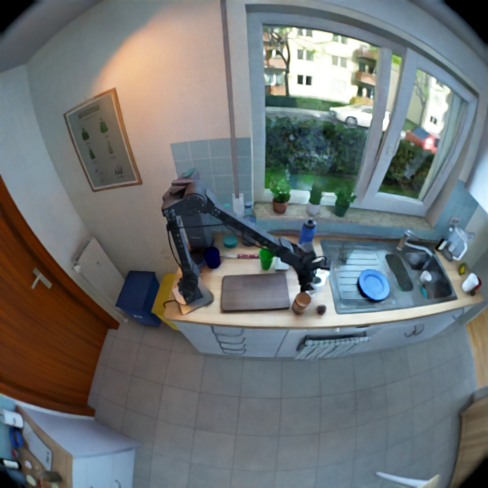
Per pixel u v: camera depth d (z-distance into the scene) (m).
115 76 0.558
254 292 0.935
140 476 0.730
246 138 0.817
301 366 1.448
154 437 1.035
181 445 1.010
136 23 0.360
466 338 1.144
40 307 0.911
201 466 0.884
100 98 0.622
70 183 1.015
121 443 0.806
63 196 1.053
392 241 1.126
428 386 1.006
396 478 0.358
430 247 1.024
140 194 1.087
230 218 0.597
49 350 0.913
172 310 0.903
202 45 0.494
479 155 0.463
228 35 0.459
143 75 0.580
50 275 1.019
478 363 0.836
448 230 0.981
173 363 1.515
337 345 0.933
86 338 1.367
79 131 0.739
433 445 0.506
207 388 1.368
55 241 1.017
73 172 0.952
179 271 1.063
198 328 1.004
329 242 1.146
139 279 1.610
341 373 1.350
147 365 1.489
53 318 1.025
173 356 1.560
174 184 0.829
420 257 1.055
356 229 1.136
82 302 1.286
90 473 0.355
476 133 0.396
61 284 1.102
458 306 0.703
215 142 0.842
